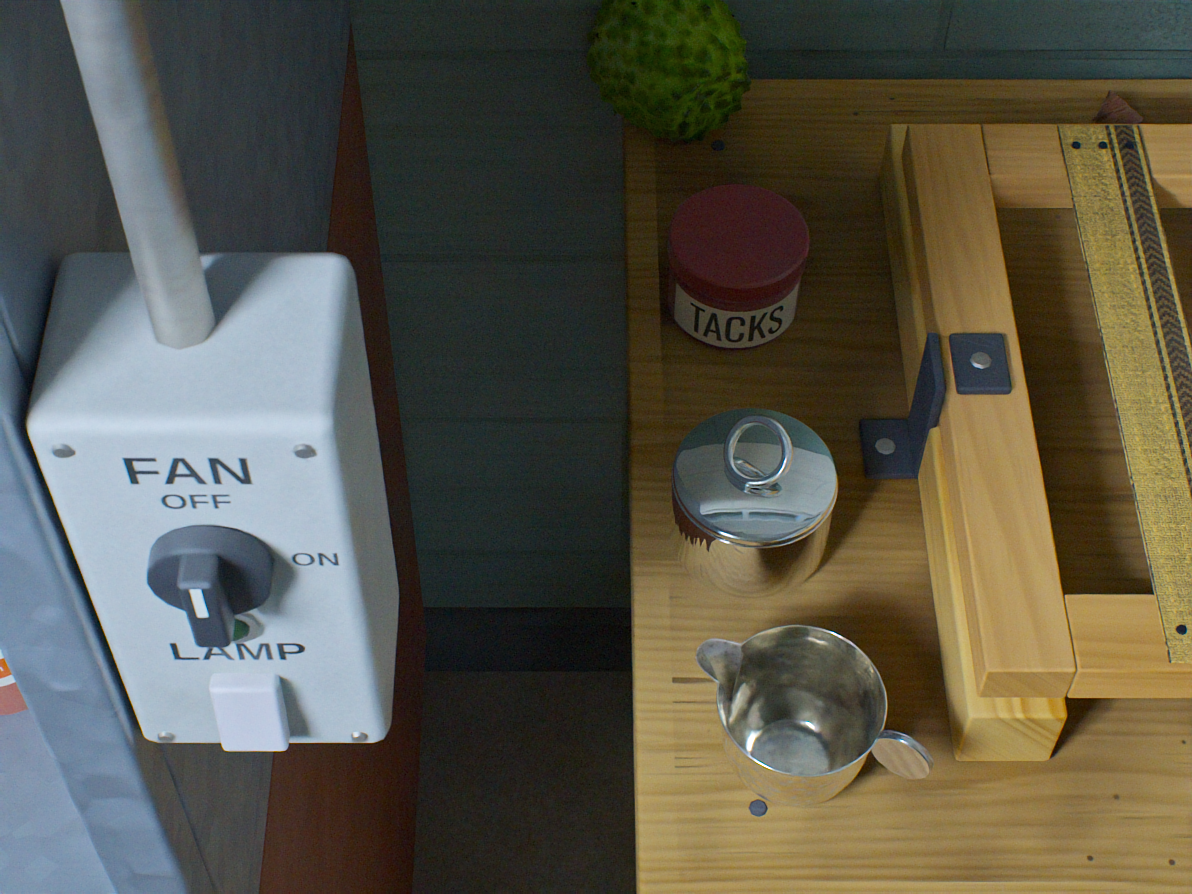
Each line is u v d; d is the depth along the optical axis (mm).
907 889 946
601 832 1834
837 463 1101
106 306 527
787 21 1274
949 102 1278
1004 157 1138
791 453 997
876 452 1099
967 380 1030
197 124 746
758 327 1135
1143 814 970
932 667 1021
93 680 600
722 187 1147
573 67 1307
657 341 1156
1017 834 964
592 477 1692
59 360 515
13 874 867
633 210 1220
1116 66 1306
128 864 709
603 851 1822
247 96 859
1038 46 1291
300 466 516
